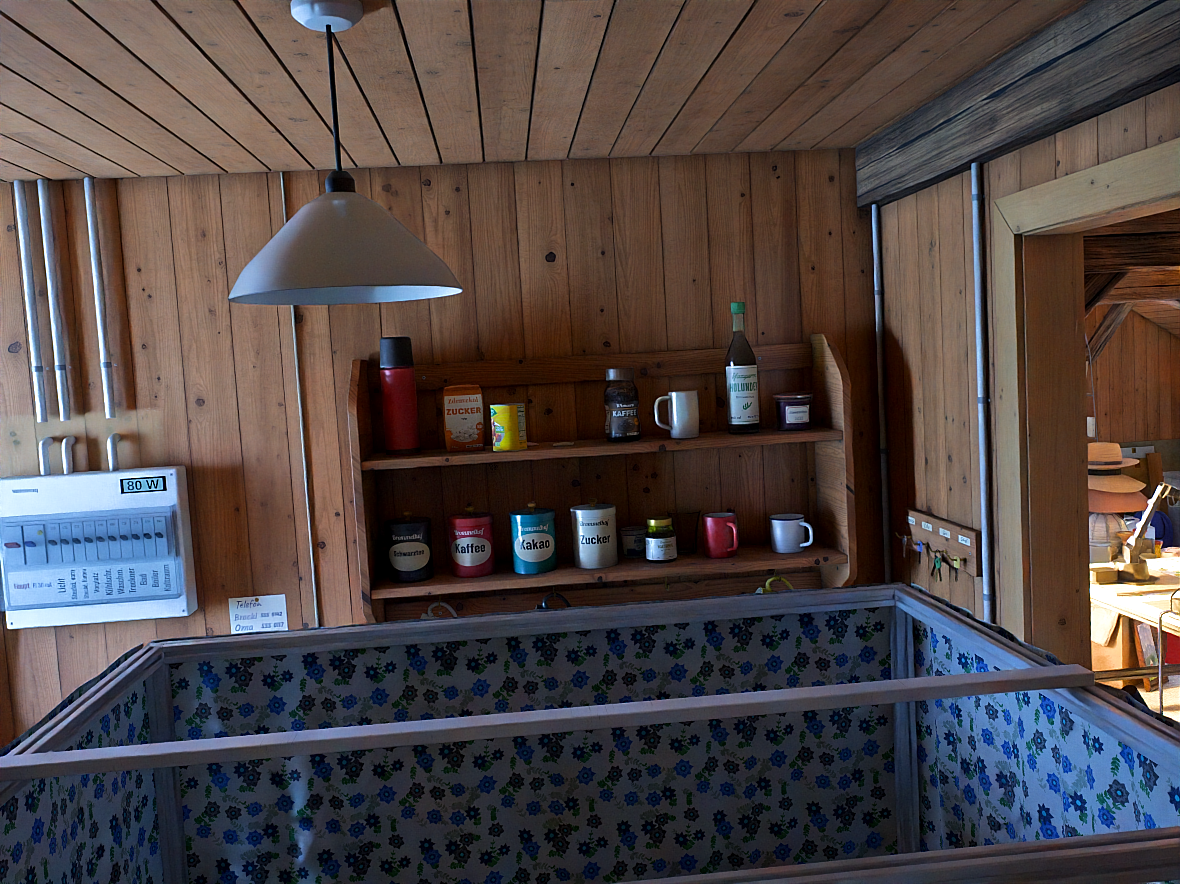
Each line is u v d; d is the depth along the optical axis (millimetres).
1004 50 1680
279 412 2359
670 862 1753
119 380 2323
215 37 1397
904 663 1724
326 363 2359
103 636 2361
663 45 1561
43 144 1942
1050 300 1773
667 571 2244
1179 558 4801
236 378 2345
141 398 2330
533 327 2395
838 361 2280
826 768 1757
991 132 1763
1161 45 1308
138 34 1366
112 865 1467
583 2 1343
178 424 2341
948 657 1622
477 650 1696
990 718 1480
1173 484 8416
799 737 1763
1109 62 1416
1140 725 1055
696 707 1141
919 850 1743
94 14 1284
